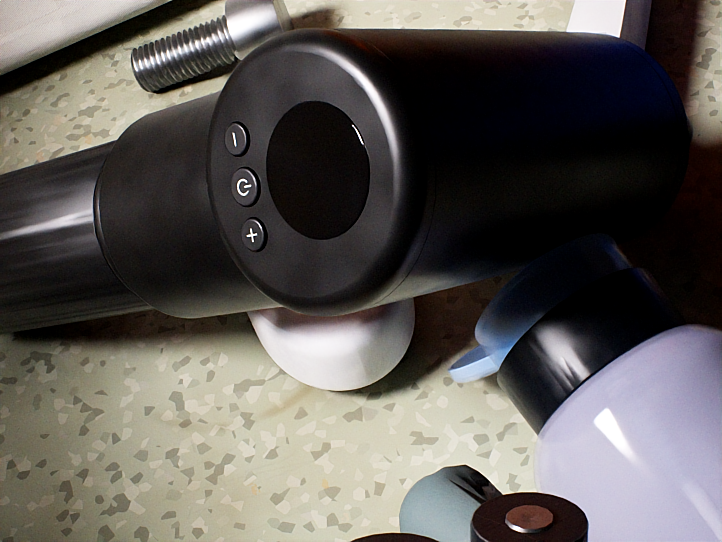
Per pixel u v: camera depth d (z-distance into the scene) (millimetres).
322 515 378
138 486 399
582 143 308
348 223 270
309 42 271
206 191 320
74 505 400
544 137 295
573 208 312
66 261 371
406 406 397
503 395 391
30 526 398
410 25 517
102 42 558
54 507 401
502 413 387
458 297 420
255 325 404
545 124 296
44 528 396
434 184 263
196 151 324
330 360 380
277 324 392
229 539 379
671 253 412
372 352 381
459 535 178
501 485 371
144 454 407
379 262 266
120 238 345
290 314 394
